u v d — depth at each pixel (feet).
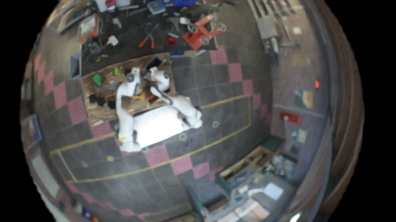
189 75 7.312
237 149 11.039
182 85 7.253
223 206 10.883
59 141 3.542
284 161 11.598
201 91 7.913
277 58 10.001
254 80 10.258
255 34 9.463
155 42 3.768
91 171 5.207
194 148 8.609
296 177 9.161
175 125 5.303
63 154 3.741
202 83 7.825
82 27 1.712
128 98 3.788
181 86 7.239
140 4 2.896
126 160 6.487
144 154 7.007
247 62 9.415
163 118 4.996
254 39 9.472
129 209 7.034
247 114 10.596
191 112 2.952
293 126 10.197
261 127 12.485
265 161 9.720
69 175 3.913
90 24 1.875
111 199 6.112
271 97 12.523
